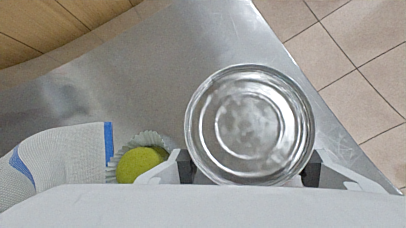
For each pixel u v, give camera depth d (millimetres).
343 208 84
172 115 250
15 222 94
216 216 84
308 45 1161
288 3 1206
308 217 81
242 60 254
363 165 227
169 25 268
